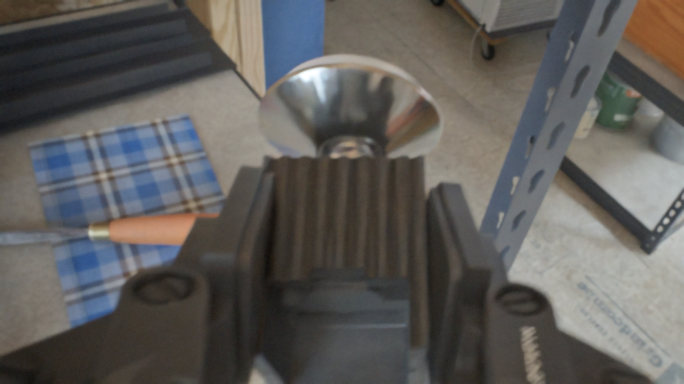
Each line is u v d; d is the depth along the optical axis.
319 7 1.468
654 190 1.944
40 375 0.077
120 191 0.549
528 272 1.712
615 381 0.093
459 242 0.113
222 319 0.094
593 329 1.632
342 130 0.151
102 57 0.637
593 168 1.950
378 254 0.130
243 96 0.670
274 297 0.134
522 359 0.089
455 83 2.219
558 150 0.346
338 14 2.346
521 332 0.095
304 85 0.145
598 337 1.618
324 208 0.135
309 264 0.129
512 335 0.093
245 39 0.913
